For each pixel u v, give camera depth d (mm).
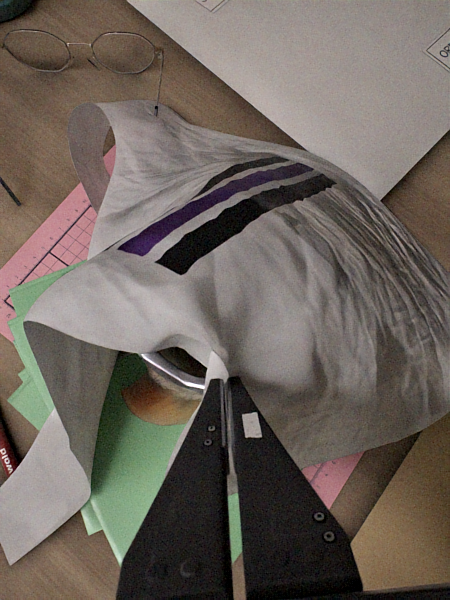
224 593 112
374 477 361
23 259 401
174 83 453
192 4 454
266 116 432
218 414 178
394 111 423
